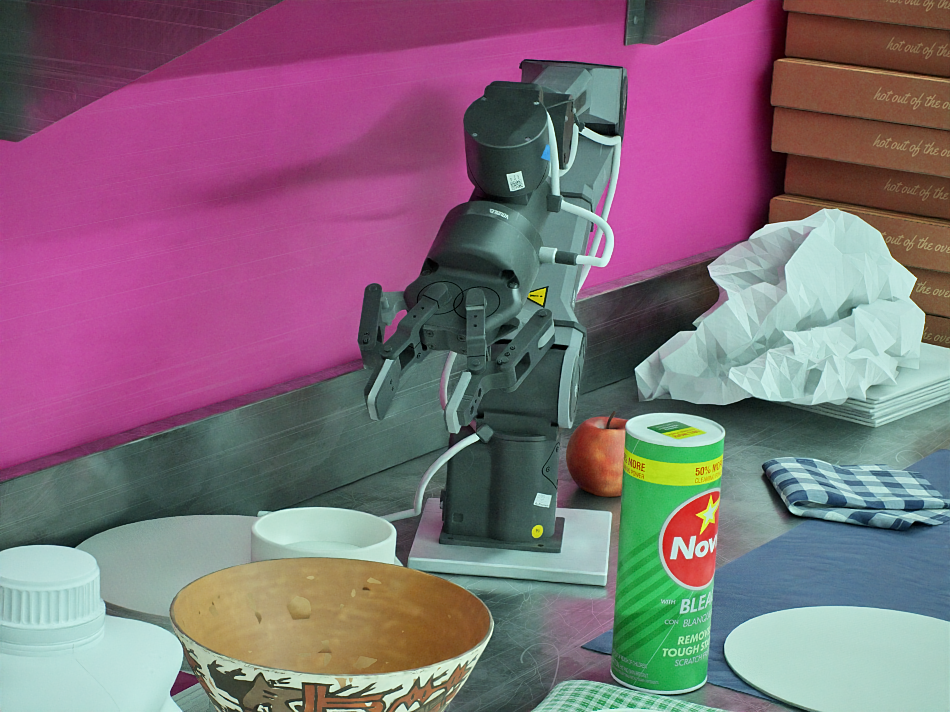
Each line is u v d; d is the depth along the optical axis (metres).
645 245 2.423
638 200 2.392
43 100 1.575
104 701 0.851
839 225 2.384
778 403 2.332
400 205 2.033
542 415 1.818
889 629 1.730
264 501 1.904
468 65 2.082
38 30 1.566
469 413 1.542
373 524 1.460
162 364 1.801
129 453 1.750
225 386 1.872
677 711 1.548
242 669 1.231
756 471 2.106
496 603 1.747
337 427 1.972
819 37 2.533
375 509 1.943
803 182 2.588
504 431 1.828
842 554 1.897
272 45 1.842
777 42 2.594
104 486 1.732
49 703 0.848
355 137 1.958
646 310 2.399
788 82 2.529
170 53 1.508
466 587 1.776
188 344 1.823
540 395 1.808
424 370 2.069
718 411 2.292
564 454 2.124
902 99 2.464
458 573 1.802
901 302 2.338
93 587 0.879
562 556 1.823
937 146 2.463
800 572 1.849
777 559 1.876
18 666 0.863
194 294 1.818
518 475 1.824
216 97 1.796
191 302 1.817
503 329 1.600
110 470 1.735
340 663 1.376
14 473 1.659
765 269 2.366
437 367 2.086
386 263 2.031
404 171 2.028
